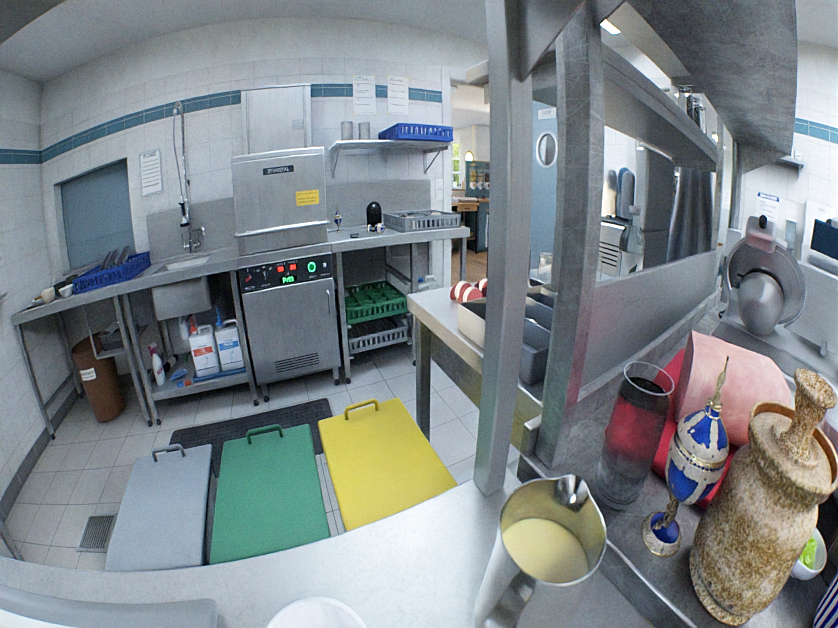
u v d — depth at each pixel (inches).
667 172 37.09
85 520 36.19
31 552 21.88
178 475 25.38
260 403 81.63
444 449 67.30
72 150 56.92
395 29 95.54
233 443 30.78
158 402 77.20
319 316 81.79
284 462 29.13
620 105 21.14
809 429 3.82
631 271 26.99
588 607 7.99
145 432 64.78
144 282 59.52
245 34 76.05
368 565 10.60
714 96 17.41
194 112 75.87
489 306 11.67
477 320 26.15
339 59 91.11
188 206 79.92
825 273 9.54
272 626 6.77
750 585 4.14
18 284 42.37
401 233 87.37
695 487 7.41
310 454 30.38
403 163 109.84
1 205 32.56
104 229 72.95
